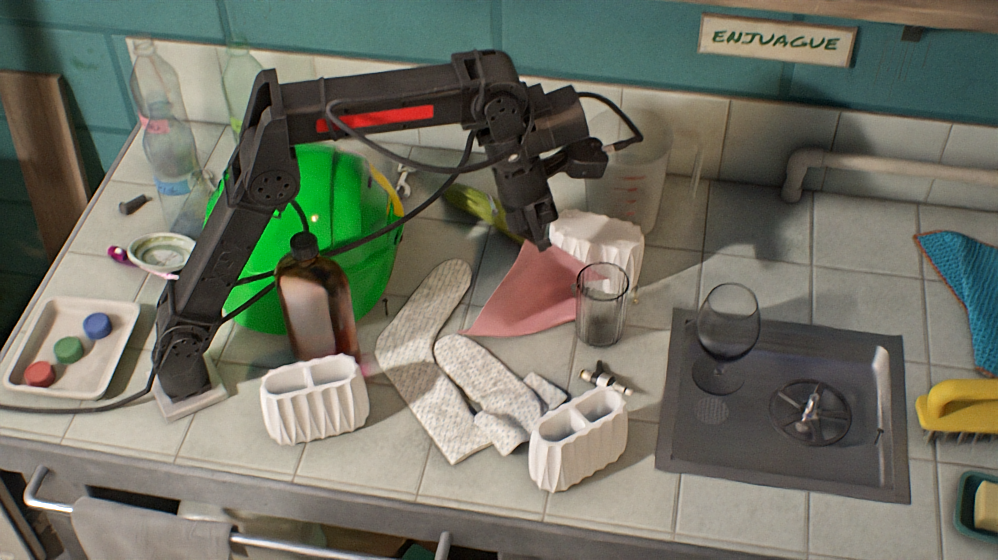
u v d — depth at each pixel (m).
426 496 1.365
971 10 1.251
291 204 1.365
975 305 1.529
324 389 1.360
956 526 1.309
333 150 1.524
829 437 1.461
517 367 1.492
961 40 1.489
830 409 1.490
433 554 1.869
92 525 1.402
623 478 1.377
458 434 1.412
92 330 1.517
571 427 1.359
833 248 1.624
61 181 1.940
